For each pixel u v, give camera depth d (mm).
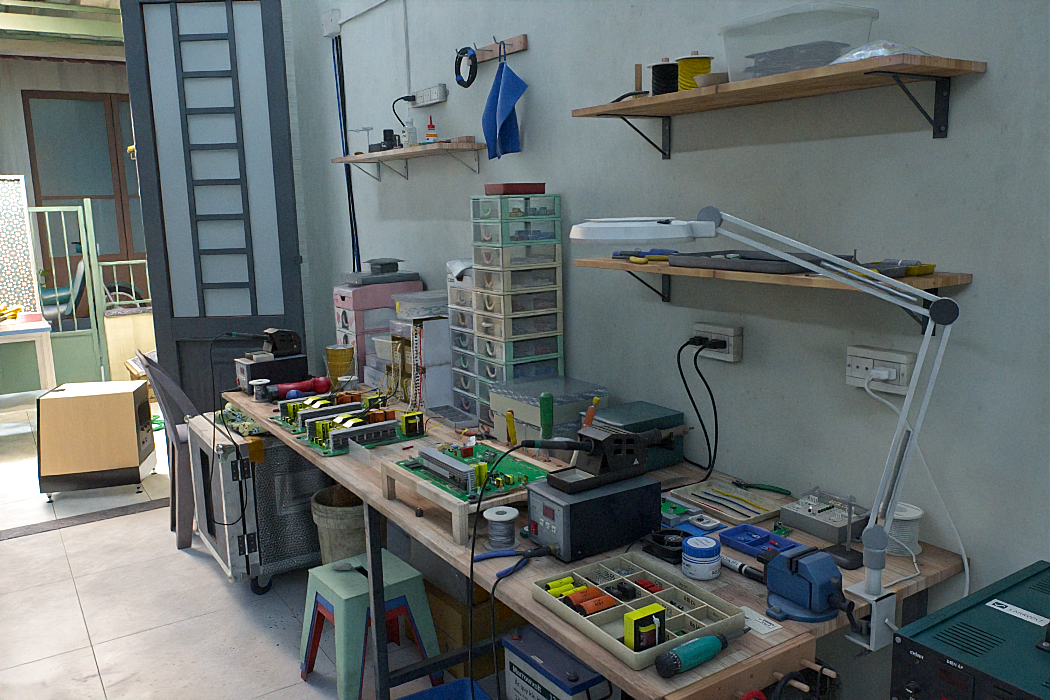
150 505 3935
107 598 3014
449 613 2428
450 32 2702
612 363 2198
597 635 1180
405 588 2338
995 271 1341
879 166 1490
